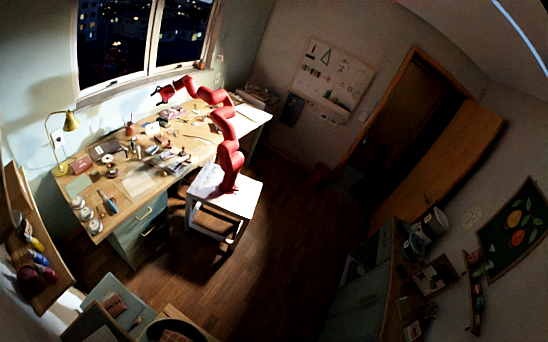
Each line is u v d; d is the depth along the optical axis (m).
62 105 0.757
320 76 2.074
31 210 0.444
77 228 1.291
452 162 1.299
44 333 0.234
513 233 0.475
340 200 2.704
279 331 1.372
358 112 2.094
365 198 2.941
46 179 0.856
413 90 2.299
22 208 0.398
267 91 2.341
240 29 1.723
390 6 1.244
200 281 1.487
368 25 1.499
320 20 1.715
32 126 0.622
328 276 1.849
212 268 1.595
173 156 1.263
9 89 0.380
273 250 1.889
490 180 0.847
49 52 0.499
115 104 1.128
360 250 1.887
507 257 0.460
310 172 2.844
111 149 1.115
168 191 1.964
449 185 1.233
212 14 1.395
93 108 0.980
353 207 2.694
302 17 1.782
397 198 2.131
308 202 2.479
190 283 1.449
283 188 2.510
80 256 1.215
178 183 1.921
